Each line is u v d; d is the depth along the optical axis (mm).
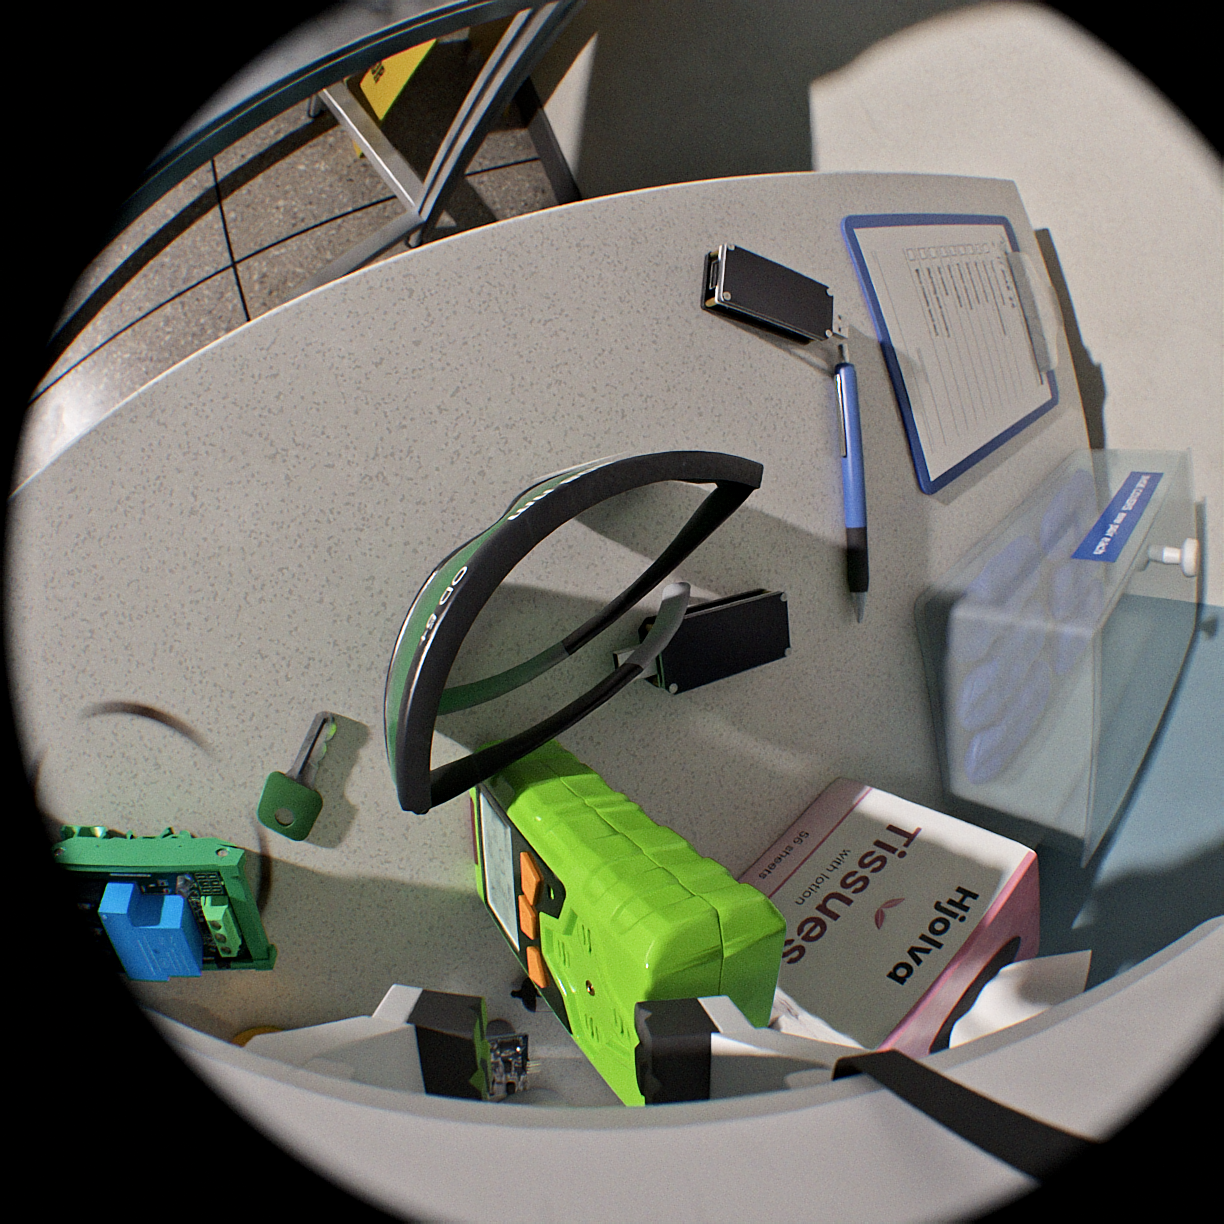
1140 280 423
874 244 297
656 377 238
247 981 159
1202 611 514
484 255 192
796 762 304
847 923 239
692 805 270
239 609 161
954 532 362
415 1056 58
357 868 188
